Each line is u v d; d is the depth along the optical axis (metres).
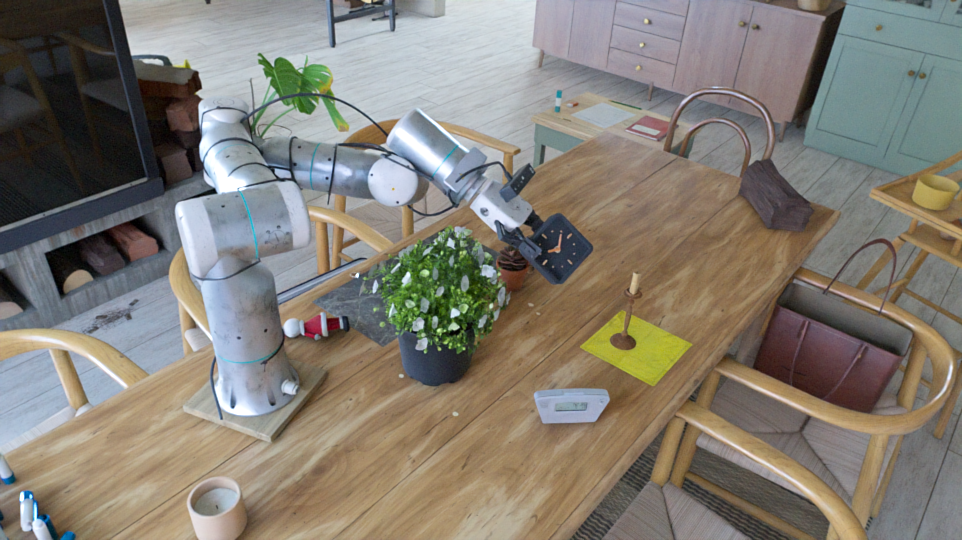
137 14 6.044
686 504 1.623
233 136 1.365
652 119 3.155
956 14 3.650
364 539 1.157
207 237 1.125
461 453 1.315
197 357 1.490
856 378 1.808
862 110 4.131
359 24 6.131
